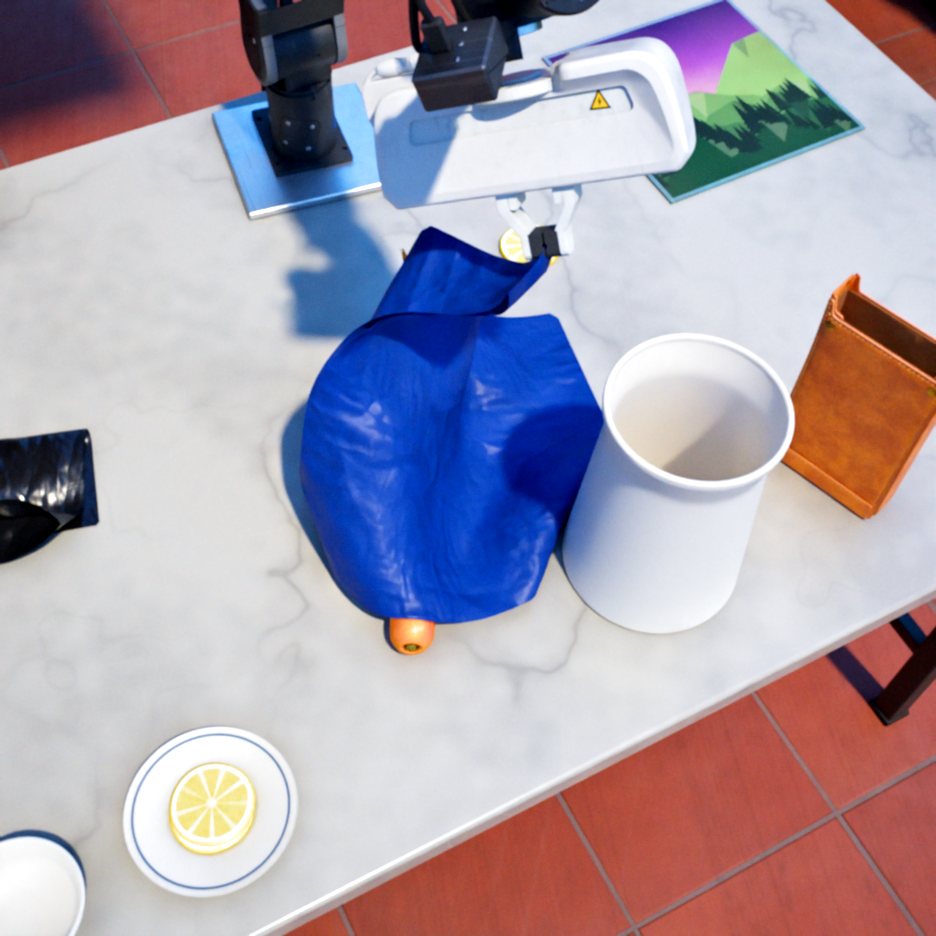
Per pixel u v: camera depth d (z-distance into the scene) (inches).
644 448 36.81
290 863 31.89
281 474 38.81
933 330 43.09
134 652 35.17
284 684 34.74
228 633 35.60
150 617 35.82
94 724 33.90
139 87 94.71
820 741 65.84
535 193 46.44
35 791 32.78
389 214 45.57
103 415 39.92
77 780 32.98
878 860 62.29
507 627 35.97
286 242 44.59
